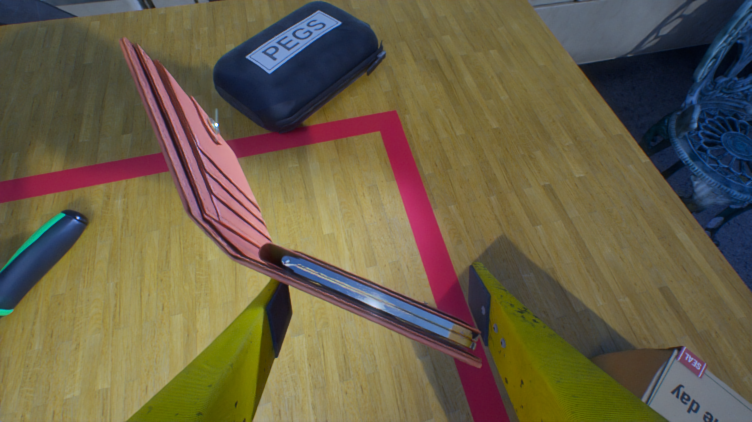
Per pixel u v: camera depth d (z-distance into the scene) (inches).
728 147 40.01
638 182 16.07
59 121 16.47
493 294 4.18
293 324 12.51
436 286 13.36
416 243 14.18
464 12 21.76
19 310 12.38
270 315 4.26
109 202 14.54
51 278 12.96
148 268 13.28
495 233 14.54
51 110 16.77
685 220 15.20
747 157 39.46
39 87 17.44
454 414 11.36
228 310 12.65
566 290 13.49
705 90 41.28
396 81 18.61
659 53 73.91
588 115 17.97
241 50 15.72
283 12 21.07
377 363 12.00
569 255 14.20
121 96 17.36
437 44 20.20
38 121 16.42
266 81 14.93
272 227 14.28
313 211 14.71
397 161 16.09
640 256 14.30
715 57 37.01
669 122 42.25
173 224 14.18
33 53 18.57
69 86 17.55
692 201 39.99
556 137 17.17
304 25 16.64
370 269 13.59
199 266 13.39
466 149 16.60
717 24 41.22
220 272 13.31
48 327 12.15
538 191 15.62
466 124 17.35
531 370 3.11
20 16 22.10
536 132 17.28
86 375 11.49
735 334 12.94
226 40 19.66
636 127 63.56
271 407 11.26
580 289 13.53
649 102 66.77
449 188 15.52
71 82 17.68
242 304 12.77
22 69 17.98
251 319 3.93
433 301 13.09
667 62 72.61
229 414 3.14
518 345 3.40
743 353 12.62
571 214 15.12
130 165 15.44
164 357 11.84
